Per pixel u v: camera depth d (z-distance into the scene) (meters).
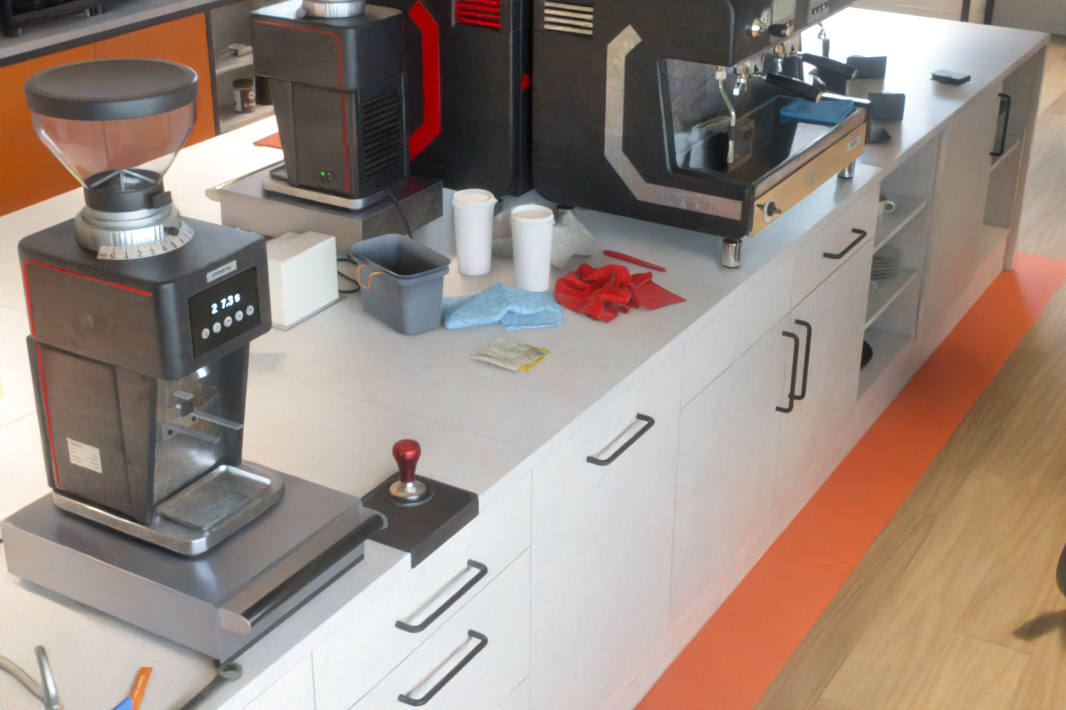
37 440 2.574
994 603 3.725
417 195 3.429
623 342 2.953
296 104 3.277
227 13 6.222
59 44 5.230
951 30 5.364
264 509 2.151
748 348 3.383
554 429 2.625
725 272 3.285
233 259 1.974
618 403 2.823
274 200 3.372
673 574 3.288
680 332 2.998
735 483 3.508
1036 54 5.339
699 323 3.068
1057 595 3.758
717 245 3.432
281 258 2.963
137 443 2.020
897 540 3.983
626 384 2.820
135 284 1.896
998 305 5.407
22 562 2.150
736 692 3.401
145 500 2.057
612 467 2.867
